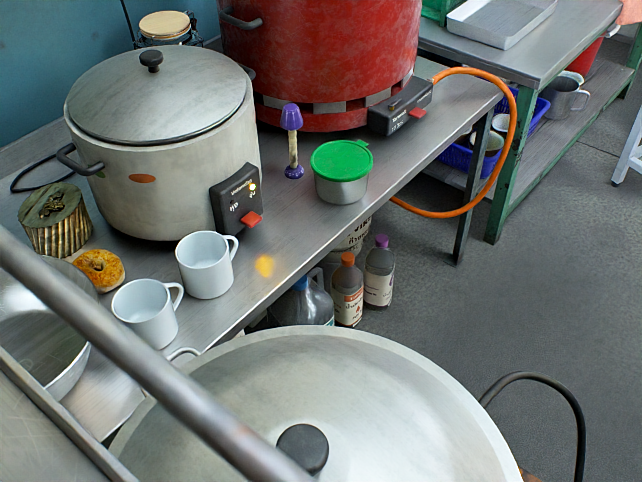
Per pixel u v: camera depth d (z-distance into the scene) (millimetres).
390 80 1356
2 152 1308
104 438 913
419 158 1359
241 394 523
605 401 1630
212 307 1079
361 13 1206
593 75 2482
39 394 276
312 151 1384
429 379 584
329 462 467
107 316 139
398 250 2024
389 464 473
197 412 122
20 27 1246
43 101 1356
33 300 1068
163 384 126
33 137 1348
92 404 952
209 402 123
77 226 1161
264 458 114
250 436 118
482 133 1656
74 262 1114
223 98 1068
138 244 1190
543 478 1491
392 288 1831
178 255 1074
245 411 507
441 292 1897
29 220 1118
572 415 1604
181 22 1308
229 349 625
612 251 2003
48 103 1367
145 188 1061
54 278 147
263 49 1275
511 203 1968
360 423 494
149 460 506
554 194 2201
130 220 1128
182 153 1024
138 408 582
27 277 148
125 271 1142
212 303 1085
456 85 1562
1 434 287
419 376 579
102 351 135
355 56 1266
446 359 1728
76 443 281
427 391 554
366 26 1229
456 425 533
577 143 2404
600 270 1948
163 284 1010
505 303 1863
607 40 2956
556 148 2158
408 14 1288
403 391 532
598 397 1639
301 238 1193
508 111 2273
